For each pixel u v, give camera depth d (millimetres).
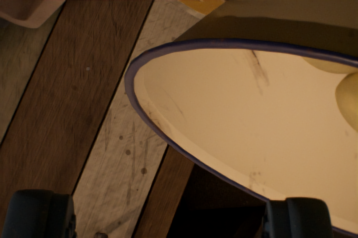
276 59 551
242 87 561
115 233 1379
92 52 1399
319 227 155
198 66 524
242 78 555
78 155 1371
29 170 1337
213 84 546
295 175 599
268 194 601
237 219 1790
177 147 561
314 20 374
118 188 1390
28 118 1346
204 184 1895
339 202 602
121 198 1390
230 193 1804
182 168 1439
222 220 1850
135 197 1399
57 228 153
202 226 1910
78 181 1372
